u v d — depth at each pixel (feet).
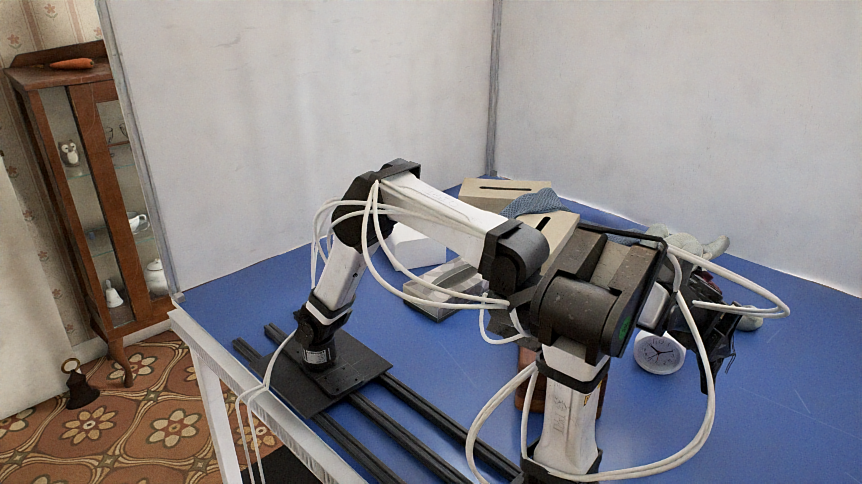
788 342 3.956
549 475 2.280
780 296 4.458
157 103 3.923
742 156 4.708
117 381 7.791
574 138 5.801
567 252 2.028
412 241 4.701
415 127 5.704
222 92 4.212
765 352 3.862
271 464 5.622
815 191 4.415
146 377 7.861
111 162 6.490
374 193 2.428
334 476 2.994
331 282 3.102
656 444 3.167
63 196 6.334
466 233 2.326
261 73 4.368
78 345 7.995
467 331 4.070
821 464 3.046
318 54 4.659
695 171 5.030
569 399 2.062
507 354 3.847
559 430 2.169
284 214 4.964
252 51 4.257
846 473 2.995
